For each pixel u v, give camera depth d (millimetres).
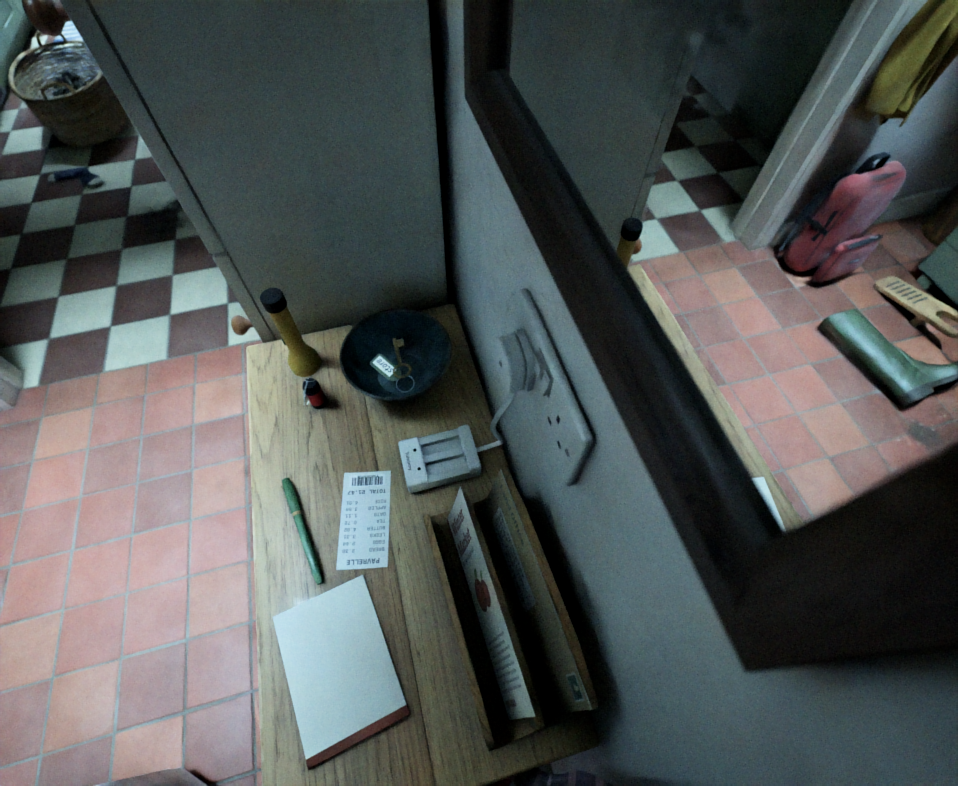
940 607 102
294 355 698
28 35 2989
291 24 449
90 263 1972
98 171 2287
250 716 1174
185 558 1367
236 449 1541
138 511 1438
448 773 483
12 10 2813
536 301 406
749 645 173
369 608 555
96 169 2295
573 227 260
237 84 477
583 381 343
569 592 523
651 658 338
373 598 567
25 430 1579
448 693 518
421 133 566
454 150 586
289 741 497
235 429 1578
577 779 379
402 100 530
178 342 1762
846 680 168
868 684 159
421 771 484
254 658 1238
